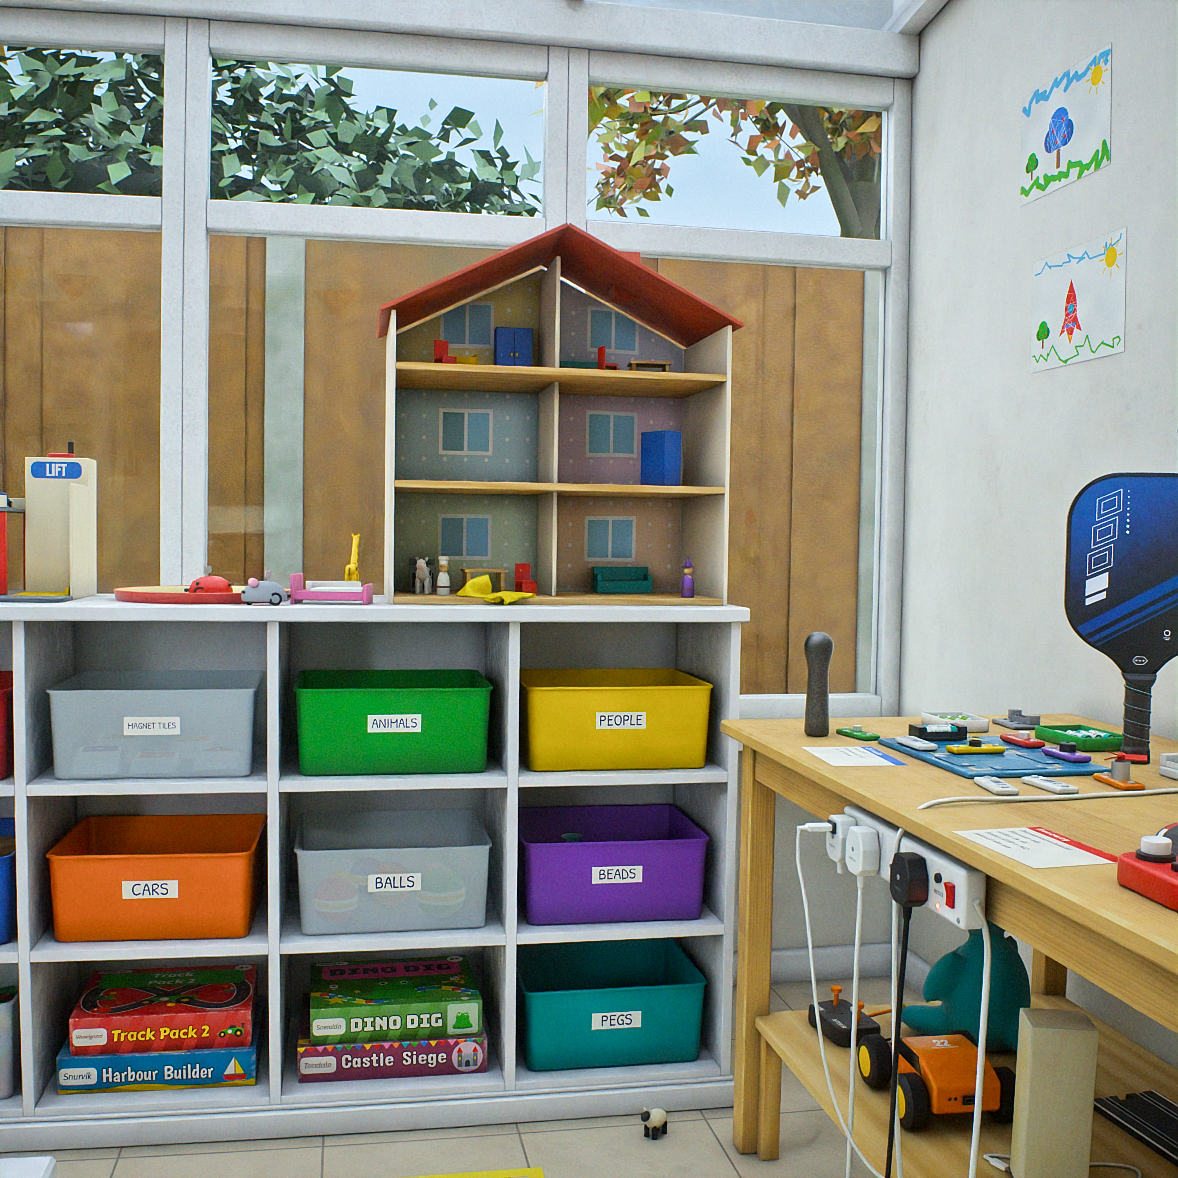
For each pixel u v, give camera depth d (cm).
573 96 269.6
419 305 220.8
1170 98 192.3
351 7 256.0
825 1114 217.1
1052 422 226.9
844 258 283.1
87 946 201.0
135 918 203.6
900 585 289.4
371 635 241.9
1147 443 199.1
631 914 219.3
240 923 206.5
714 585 226.7
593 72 270.3
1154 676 166.7
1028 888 111.0
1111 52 207.6
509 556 243.4
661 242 275.0
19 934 197.0
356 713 208.3
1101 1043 190.4
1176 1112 164.8
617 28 266.6
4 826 225.8
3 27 247.4
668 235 275.2
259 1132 204.3
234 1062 209.0
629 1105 216.0
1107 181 209.4
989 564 249.8
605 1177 194.6
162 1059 206.7
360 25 258.4
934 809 137.9
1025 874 111.8
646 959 249.5
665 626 252.8
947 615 267.5
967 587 258.8
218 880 205.2
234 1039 210.1
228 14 252.7
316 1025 211.9
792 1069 184.0
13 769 204.7
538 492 226.8
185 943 203.8
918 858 131.4
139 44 253.5
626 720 217.1
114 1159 196.3
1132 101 202.1
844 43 276.2
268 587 202.0
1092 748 176.8
